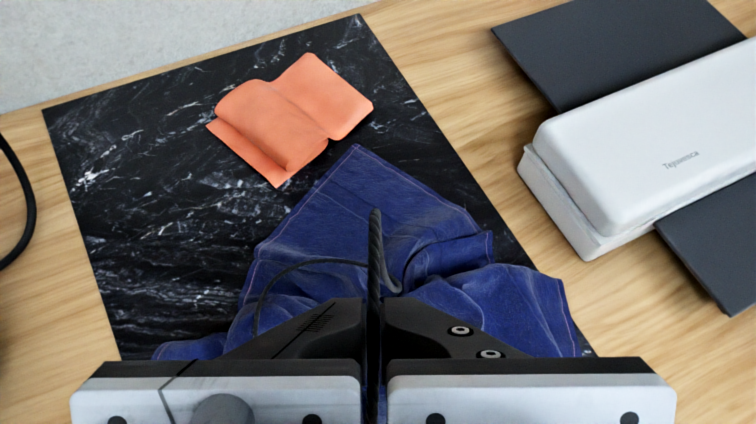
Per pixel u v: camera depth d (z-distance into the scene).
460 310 0.430
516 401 0.089
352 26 0.647
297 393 0.088
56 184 0.526
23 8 0.504
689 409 0.467
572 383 0.089
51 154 0.541
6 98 0.566
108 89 0.580
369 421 0.161
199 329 0.469
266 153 0.538
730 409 0.469
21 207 0.512
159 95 0.581
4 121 0.555
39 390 0.439
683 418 0.463
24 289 0.476
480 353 0.123
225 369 0.094
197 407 0.088
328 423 0.089
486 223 0.536
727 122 0.512
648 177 0.476
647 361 0.484
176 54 0.619
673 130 0.503
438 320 0.144
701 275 0.484
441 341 0.130
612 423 0.089
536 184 0.537
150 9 0.562
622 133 0.497
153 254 0.497
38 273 0.484
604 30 0.624
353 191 0.540
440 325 0.141
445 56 0.637
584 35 0.618
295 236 0.513
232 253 0.503
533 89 0.623
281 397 0.088
